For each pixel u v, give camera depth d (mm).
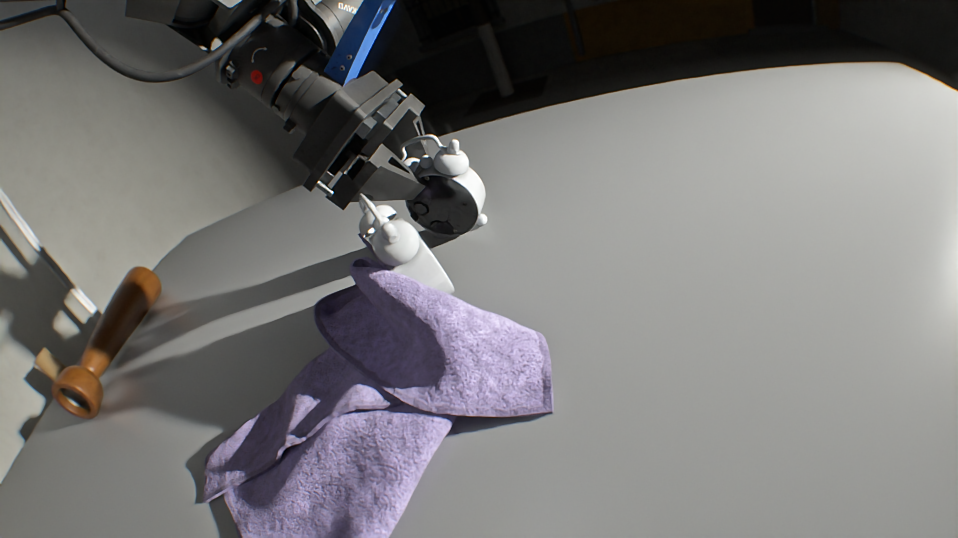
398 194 252
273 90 197
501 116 3670
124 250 771
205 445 200
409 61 5181
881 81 256
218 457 178
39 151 500
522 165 353
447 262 269
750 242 180
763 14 3590
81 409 284
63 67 525
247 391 232
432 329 167
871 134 202
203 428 215
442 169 246
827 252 152
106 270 711
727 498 98
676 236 206
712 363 140
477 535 119
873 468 76
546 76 4474
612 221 239
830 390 106
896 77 252
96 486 192
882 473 72
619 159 300
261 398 221
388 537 127
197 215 1023
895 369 94
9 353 401
